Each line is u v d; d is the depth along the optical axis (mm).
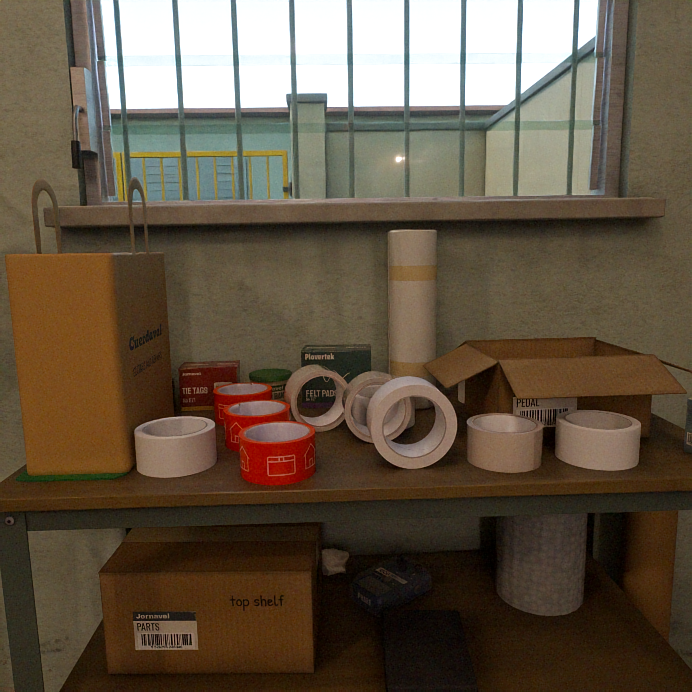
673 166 1105
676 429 882
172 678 855
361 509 704
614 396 829
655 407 1178
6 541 693
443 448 742
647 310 1147
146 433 743
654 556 1088
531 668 863
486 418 798
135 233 1090
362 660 886
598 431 721
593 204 1050
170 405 956
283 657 855
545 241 1119
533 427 766
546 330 1146
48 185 814
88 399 725
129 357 760
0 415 1135
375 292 1123
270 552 885
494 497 708
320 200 1124
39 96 1048
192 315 1118
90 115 1064
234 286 1112
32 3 1024
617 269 1132
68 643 1214
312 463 725
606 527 1215
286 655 855
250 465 704
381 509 705
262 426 768
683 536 1224
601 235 1121
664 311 1148
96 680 854
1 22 1027
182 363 1131
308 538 925
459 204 1042
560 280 1132
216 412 946
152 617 847
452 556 1179
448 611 942
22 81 1043
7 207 1075
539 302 1137
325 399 1031
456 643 866
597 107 1141
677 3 1061
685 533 1224
